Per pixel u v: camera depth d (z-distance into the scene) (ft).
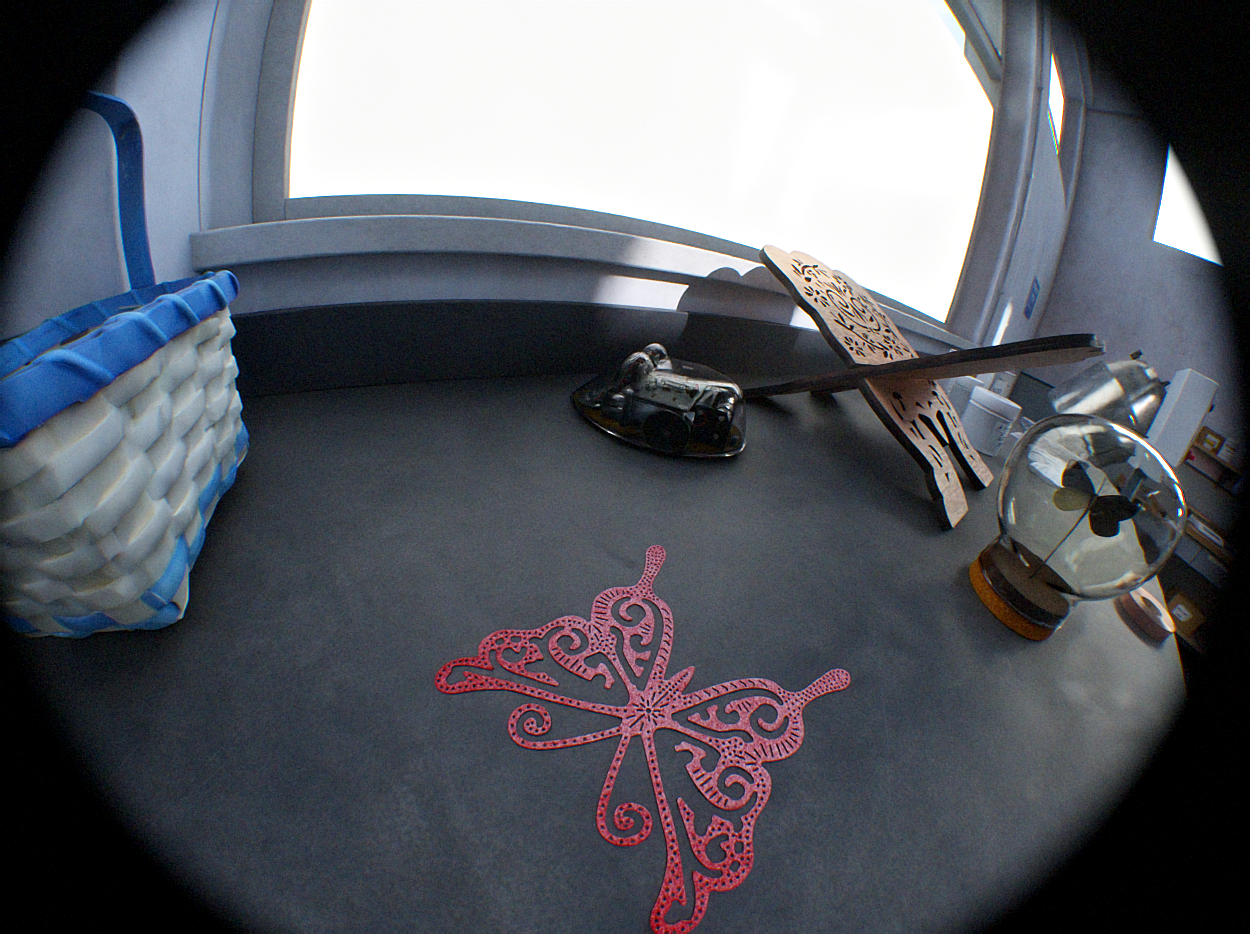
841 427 1.258
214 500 0.414
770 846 0.219
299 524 0.508
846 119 1.687
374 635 0.382
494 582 0.498
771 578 0.567
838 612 0.506
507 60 1.005
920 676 0.390
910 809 0.227
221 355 0.419
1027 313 4.355
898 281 2.749
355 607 0.409
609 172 1.438
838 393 1.694
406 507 0.601
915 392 1.013
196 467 0.351
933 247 2.767
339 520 0.539
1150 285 2.929
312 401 0.894
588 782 0.280
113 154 0.236
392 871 0.165
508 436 0.873
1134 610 0.402
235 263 0.669
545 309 1.156
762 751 0.314
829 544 0.658
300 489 0.581
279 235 0.696
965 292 3.349
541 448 0.845
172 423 0.297
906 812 0.225
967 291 3.323
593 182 1.438
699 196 1.662
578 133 1.289
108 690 0.168
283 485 0.579
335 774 0.228
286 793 0.191
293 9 0.521
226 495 0.515
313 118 0.839
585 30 1.020
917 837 0.195
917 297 3.031
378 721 0.292
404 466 0.705
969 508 0.843
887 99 1.689
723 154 1.576
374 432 0.801
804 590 0.547
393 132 1.007
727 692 0.383
